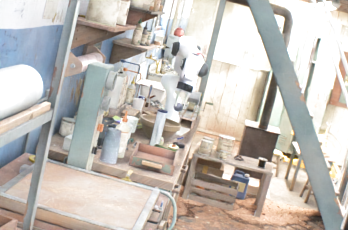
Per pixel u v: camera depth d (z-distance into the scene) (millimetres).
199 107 5378
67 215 2477
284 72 5788
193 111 5469
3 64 2866
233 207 6177
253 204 6400
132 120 4414
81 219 2468
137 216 2659
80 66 3719
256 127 6806
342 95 9117
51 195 2676
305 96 9079
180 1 9530
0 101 1495
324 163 5777
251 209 6227
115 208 2699
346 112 9188
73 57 3723
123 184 3067
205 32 12382
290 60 5770
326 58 8782
